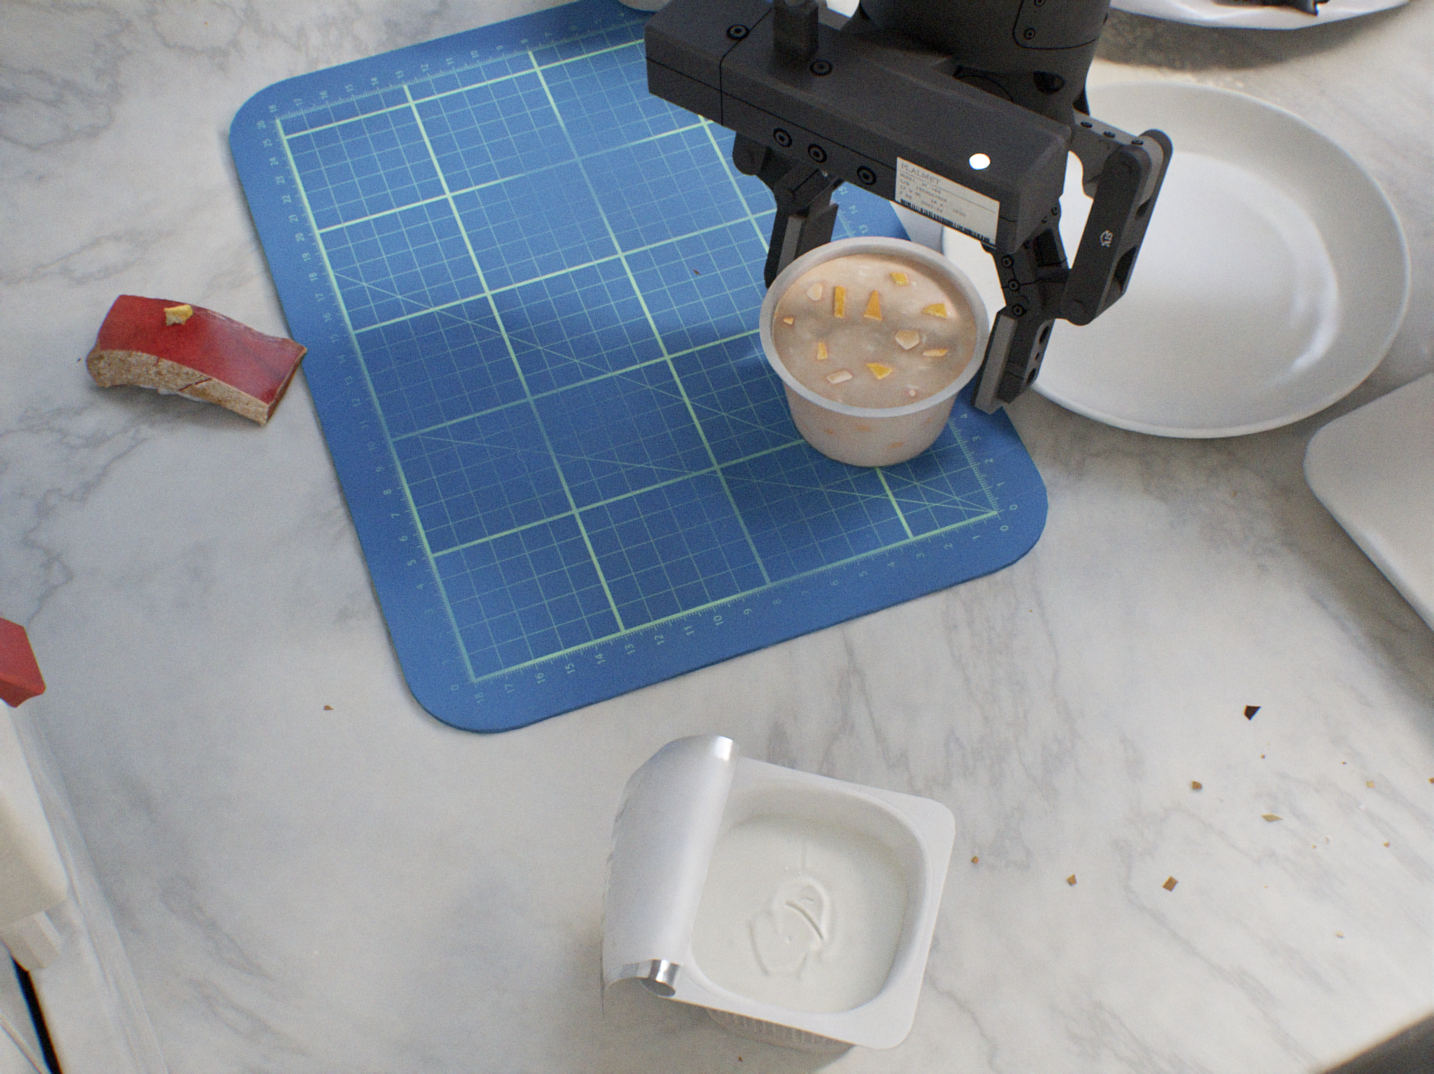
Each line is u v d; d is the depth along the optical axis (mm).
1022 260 676
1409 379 748
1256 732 674
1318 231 775
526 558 711
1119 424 715
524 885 650
